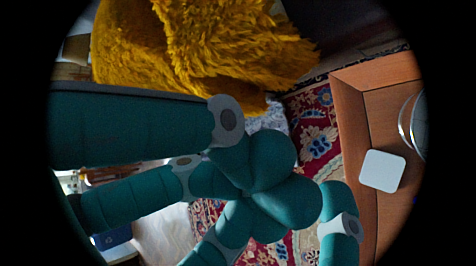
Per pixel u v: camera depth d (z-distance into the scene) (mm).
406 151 260
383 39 494
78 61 1043
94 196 57
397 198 269
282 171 57
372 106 296
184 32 433
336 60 628
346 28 420
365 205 307
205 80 496
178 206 1840
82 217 52
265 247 1080
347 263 56
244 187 65
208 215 1472
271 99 900
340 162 771
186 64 443
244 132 61
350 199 80
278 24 326
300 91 883
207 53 378
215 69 425
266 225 67
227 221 72
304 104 873
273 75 487
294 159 59
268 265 1069
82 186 2677
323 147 821
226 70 435
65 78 2586
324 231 76
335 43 467
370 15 373
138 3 569
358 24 401
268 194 62
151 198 66
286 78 536
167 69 653
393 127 274
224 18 343
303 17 491
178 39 452
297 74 537
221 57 399
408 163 257
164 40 589
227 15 337
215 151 56
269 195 62
